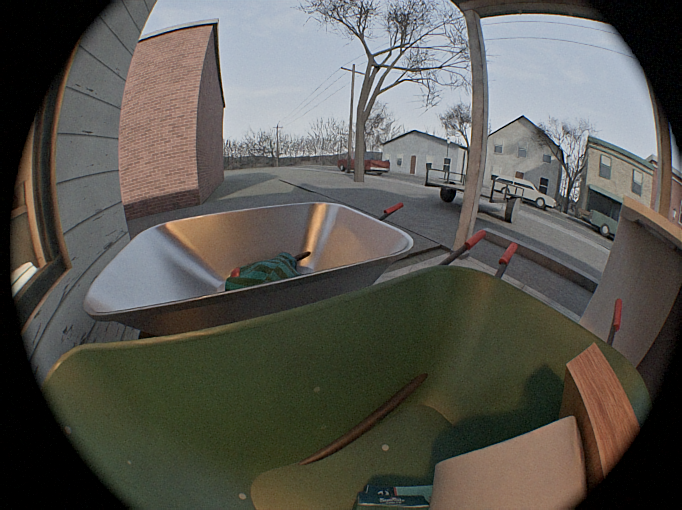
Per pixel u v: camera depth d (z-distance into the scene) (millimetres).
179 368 164
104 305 191
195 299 243
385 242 611
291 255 788
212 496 82
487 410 251
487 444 203
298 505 128
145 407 119
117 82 205
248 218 763
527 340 255
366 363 298
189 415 156
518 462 62
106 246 364
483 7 643
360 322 294
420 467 199
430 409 314
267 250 800
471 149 1441
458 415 280
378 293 311
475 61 1070
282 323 238
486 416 246
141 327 221
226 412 186
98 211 311
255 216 777
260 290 298
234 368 202
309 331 255
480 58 1015
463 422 264
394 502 104
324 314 266
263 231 794
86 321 186
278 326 235
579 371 95
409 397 335
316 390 254
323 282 390
